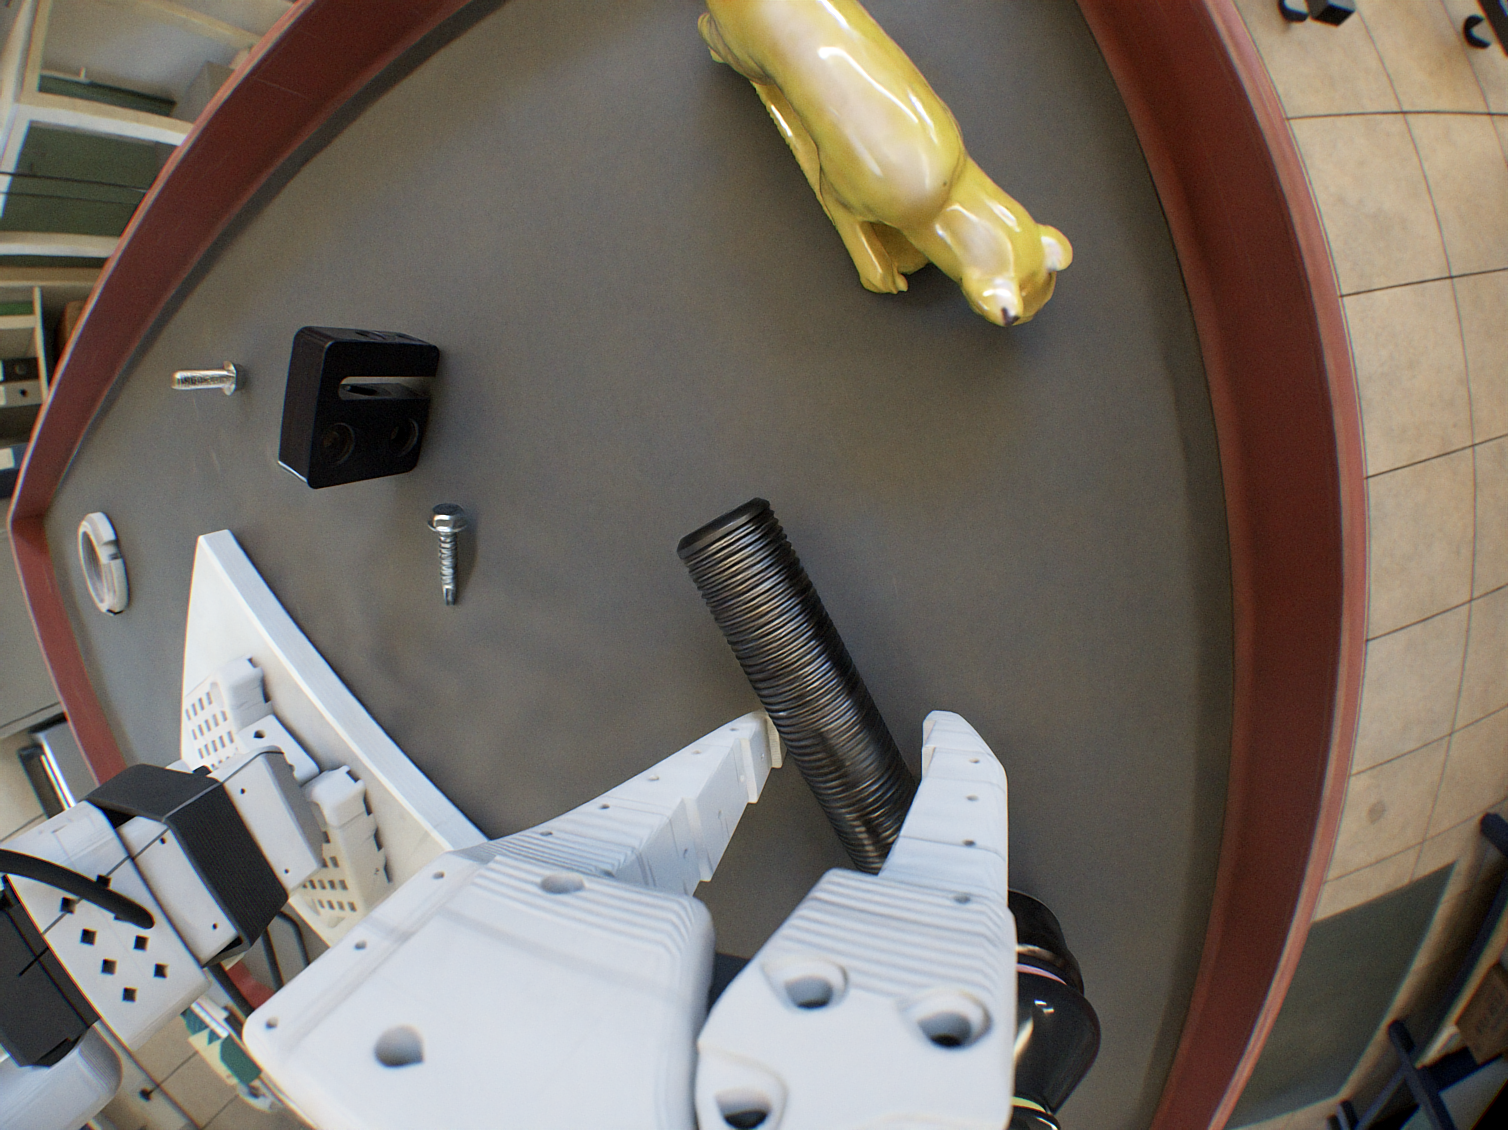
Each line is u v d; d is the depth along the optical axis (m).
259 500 0.165
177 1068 0.965
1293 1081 0.839
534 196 0.113
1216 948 0.104
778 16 0.062
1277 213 0.054
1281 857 0.078
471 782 0.161
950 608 0.108
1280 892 0.076
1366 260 0.544
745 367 0.109
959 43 0.082
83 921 0.064
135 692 0.262
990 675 0.108
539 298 0.118
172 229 0.134
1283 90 0.520
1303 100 0.511
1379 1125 0.582
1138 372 0.088
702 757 0.093
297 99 0.114
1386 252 0.524
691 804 0.081
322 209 0.131
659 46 0.097
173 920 0.085
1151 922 0.108
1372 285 0.550
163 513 0.194
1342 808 0.724
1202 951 0.108
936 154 0.063
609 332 0.115
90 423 0.218
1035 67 0.079
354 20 0.098
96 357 0.172
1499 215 0.390
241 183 0.135
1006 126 0.084
